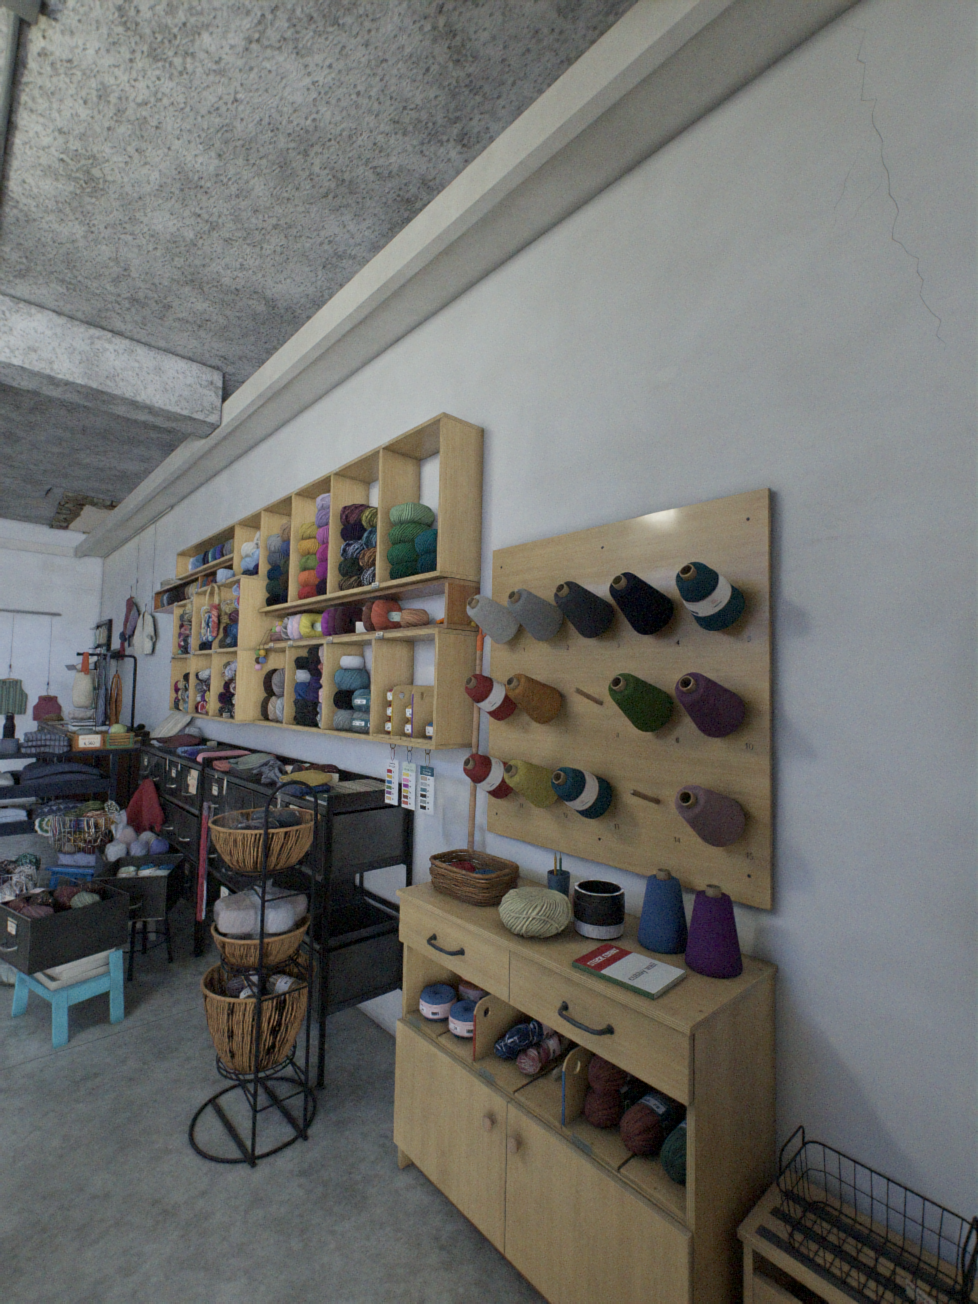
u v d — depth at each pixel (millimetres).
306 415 3538
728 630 1534
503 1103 1526
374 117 2044
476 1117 1596
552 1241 1388
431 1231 1653
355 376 3121
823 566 1403
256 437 3975
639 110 1684
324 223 2518
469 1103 1619
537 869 2013
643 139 1772
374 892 2739
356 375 3114
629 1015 1269
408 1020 1874
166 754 3908
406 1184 1807
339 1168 1862
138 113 2047
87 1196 1742
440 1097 1709
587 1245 1317
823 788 1379
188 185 2339
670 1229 1176
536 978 1466
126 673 6644
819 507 1416
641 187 1842
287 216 2484
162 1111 2093
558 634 1958
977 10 1240
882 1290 1088
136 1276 1511
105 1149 1918
